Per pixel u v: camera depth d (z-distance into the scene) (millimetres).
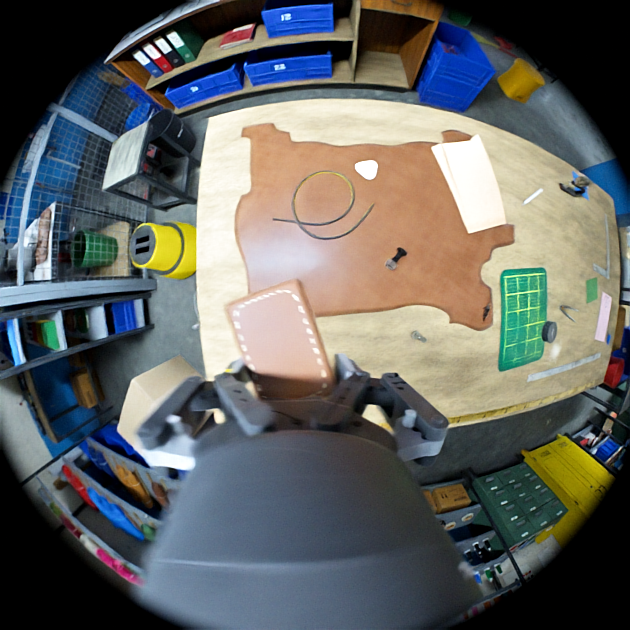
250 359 144
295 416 88
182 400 89
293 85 1005
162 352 1510
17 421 649
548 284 421
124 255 1078
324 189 440
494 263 434
